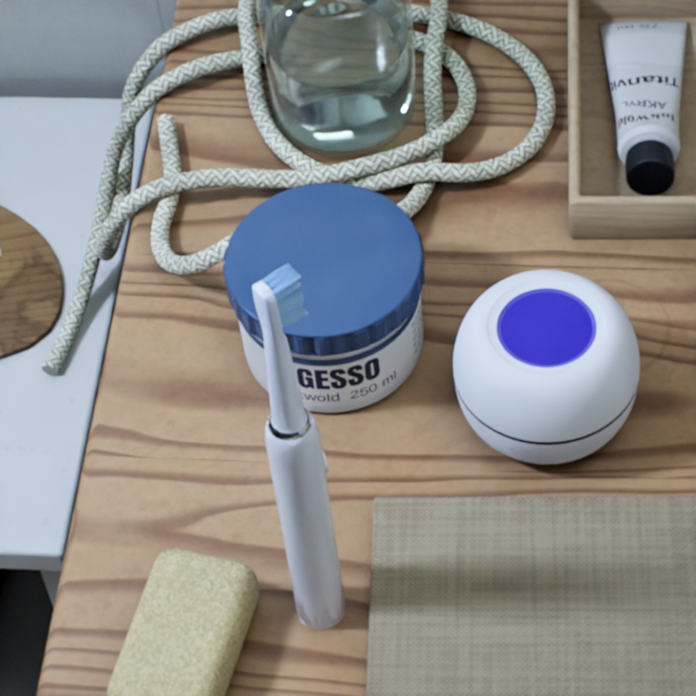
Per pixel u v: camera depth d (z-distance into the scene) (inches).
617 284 42.45
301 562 36.35
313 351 39.24
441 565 38.01
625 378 38.47
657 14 46.48
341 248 40.00
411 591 37.74
